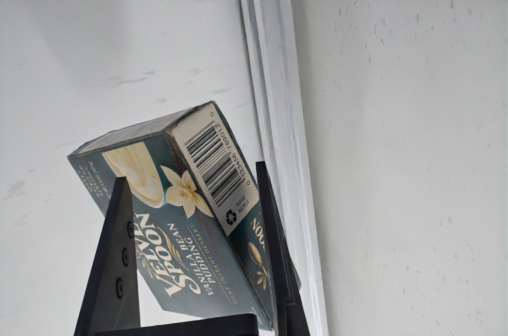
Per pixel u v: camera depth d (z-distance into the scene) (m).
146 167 0.180
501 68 0.227
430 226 0.295
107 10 0.300
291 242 0.387
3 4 0.265
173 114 0.184
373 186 0.328
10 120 0.275
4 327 0.291
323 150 0.378
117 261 0.160
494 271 0.269
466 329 0.299
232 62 0.355
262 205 0.164
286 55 0.340
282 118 0.348
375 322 0.380
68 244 0.313
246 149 0.380
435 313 0.317
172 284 0.225
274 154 0.374
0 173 0.274
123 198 0.177
